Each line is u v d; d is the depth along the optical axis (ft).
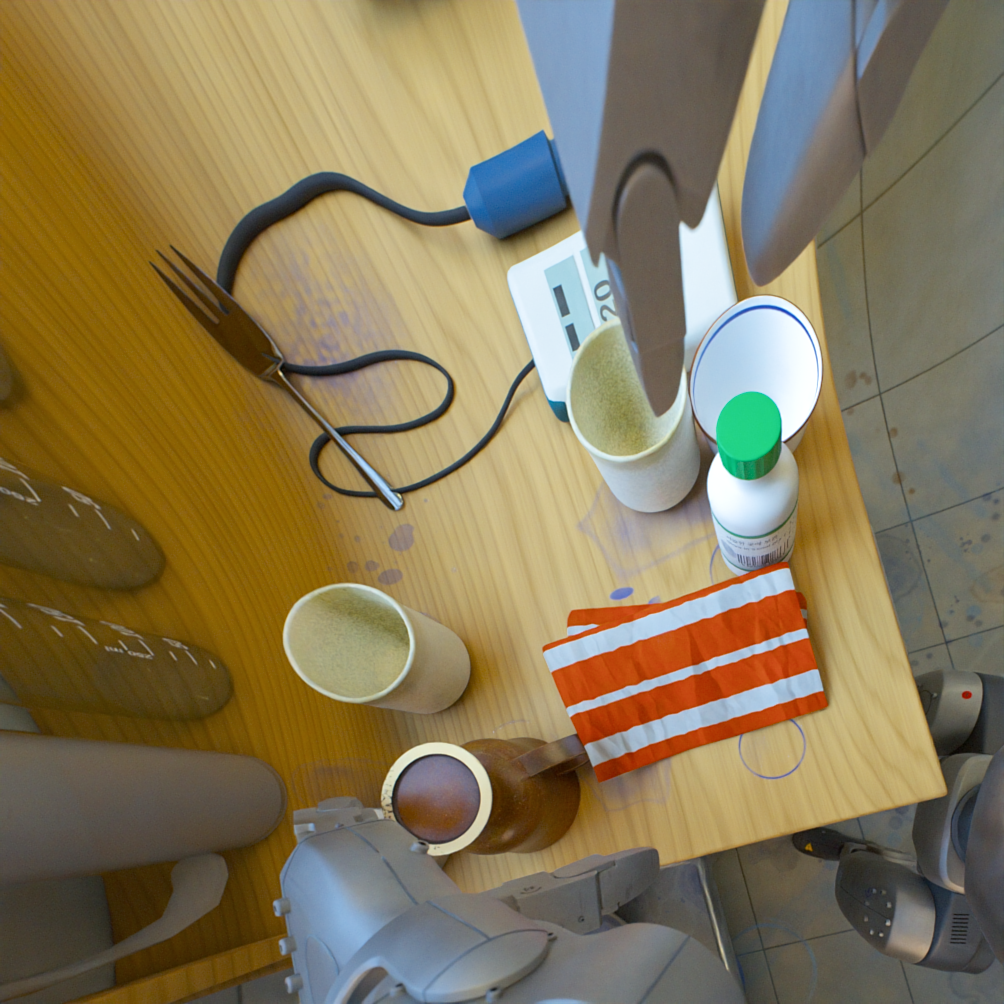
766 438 0.886
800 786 1.284
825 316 4.151
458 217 1.379
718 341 1.183
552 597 1.377
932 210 4.087
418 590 1.422
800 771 1.285
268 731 1.458
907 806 3.966
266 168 1.459
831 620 1.286
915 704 1.256
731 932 4.101
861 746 1.269
